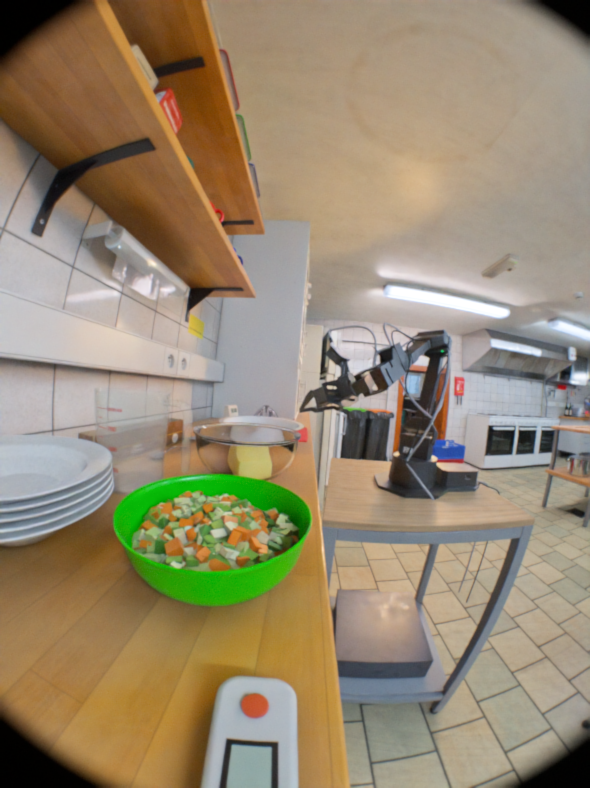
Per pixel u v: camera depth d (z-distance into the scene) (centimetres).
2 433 21.9
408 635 54.9
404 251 171.4
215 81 28.7
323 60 44.6
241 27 31.3
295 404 117.4
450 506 47.5
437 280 208.9
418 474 56.8
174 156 26.4
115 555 16.1
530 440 325.2
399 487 58.2
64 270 31.0
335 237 165.4
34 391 28.2
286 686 7.3
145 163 26.6
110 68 10.2
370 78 49.9
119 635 8.8
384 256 183.7
